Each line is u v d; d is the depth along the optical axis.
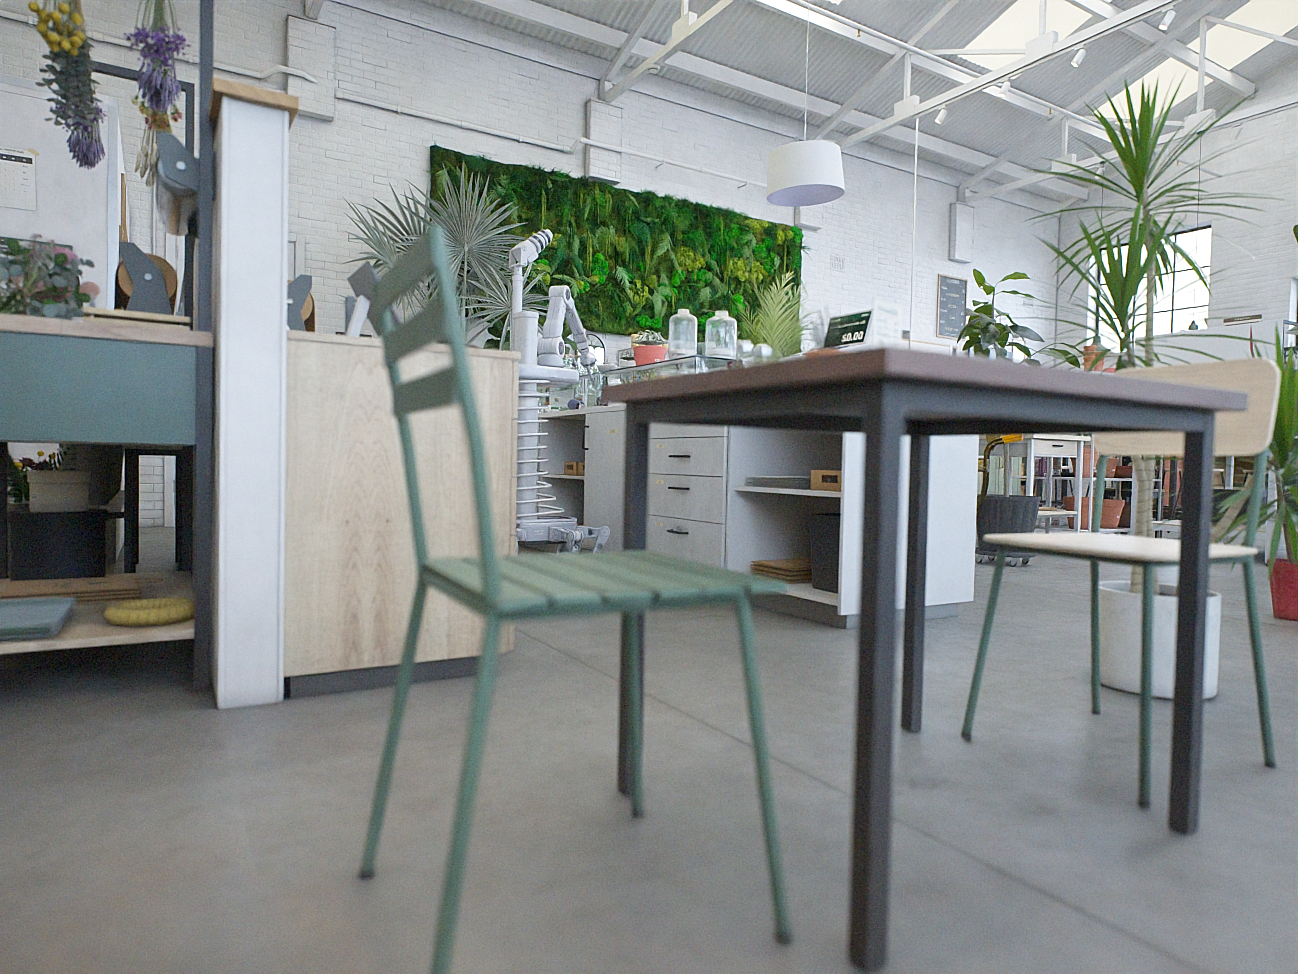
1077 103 9.655
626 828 1.331
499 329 7.195
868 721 0.961
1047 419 1.120
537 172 7.768
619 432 4.321
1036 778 1.586
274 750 1.645
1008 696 2.154
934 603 3.206
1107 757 1.711
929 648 2.704
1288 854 1.292
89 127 2.559
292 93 6.649
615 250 8.220
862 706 0.970
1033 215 11.986
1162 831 1.364
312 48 6.715
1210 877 1.213
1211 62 9.556
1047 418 1.109
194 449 3.137
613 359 8.414
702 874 1.188
